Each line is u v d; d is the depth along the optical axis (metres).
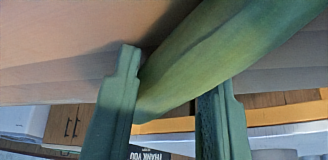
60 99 0.226
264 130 0.264
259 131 0.267
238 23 0.059
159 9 0.090
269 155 0.383
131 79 0.089
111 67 0.145
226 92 0.098
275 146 0.353
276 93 1.155
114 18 0.097
